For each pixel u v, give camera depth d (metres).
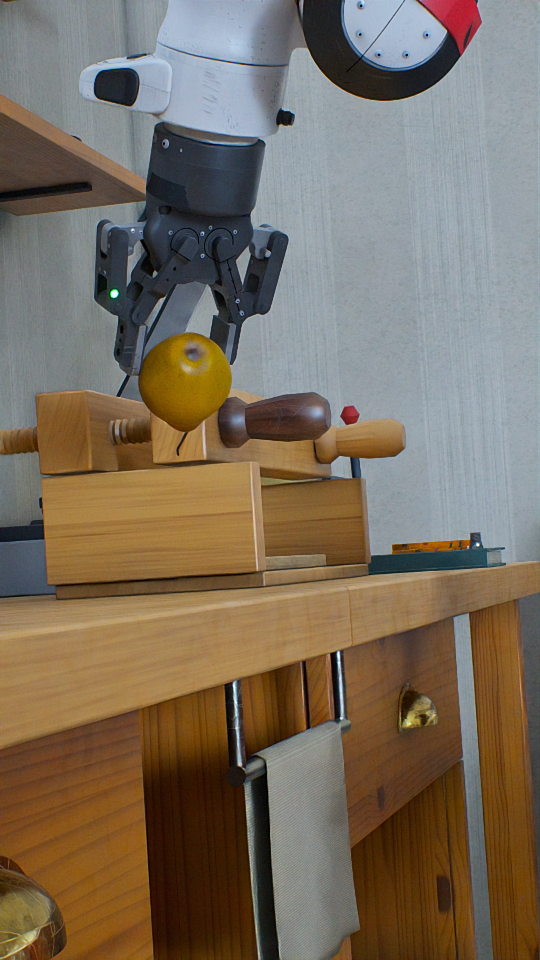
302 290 2.930
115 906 0.812
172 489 1.384
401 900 1.930
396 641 1.616
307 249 2.930
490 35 2.864
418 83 1.064
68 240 2.674
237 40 1.118
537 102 2.841
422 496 2.868
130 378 2.336
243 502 1.369
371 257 2.902
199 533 1.377
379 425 1.718
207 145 1.145
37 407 1.412
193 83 1.127
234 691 1.001
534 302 2.832
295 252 2.935
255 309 1.242
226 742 1.363
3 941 0.640
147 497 1.389
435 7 1.033
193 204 1.159
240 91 1.129
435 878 1.922
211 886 1.362
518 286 2.839
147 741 1.379
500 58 2.859
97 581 1.397
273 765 1.049
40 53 2.619
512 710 2.233
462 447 2.854
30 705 0.632
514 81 2.852
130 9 3.023
